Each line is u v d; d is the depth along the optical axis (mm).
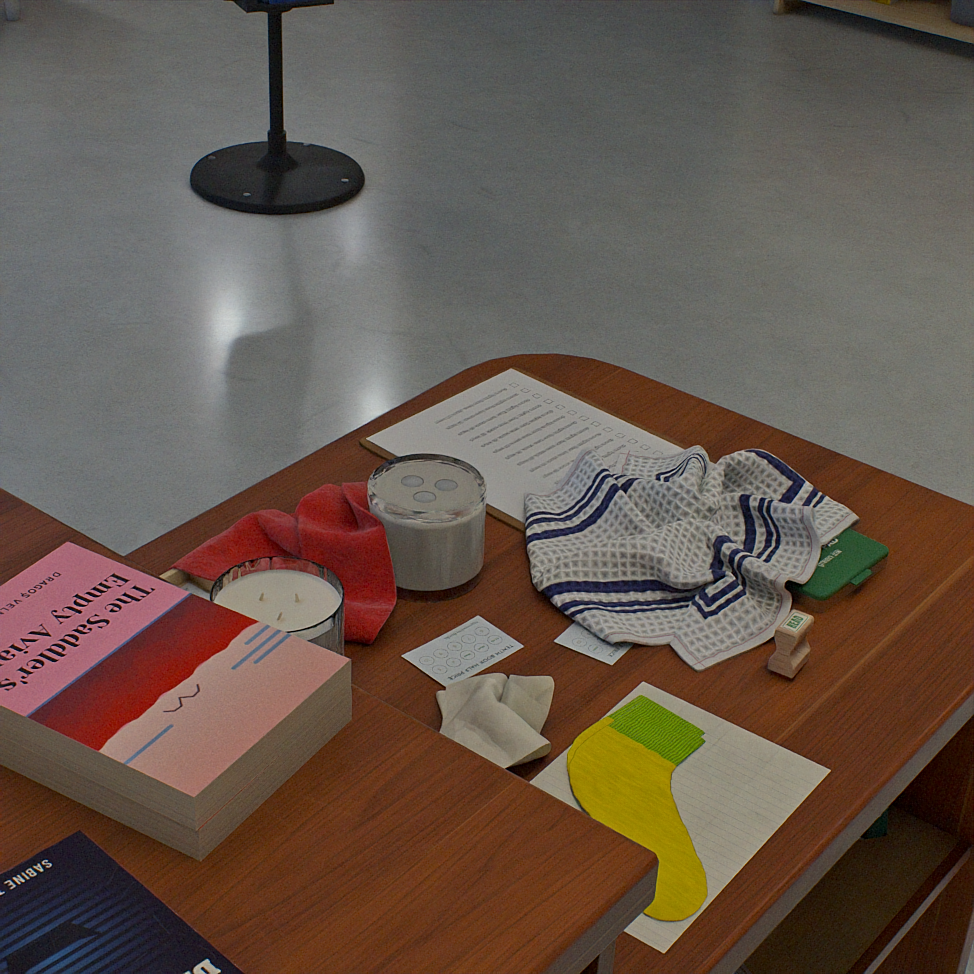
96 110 4580
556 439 1754
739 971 1624
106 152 4345
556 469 1706
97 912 947
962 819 1790
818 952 1663
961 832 1798
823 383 3500
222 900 999
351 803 1071
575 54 5117
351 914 995
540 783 1333
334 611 1376
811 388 3481
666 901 1230
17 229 3946
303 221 4049
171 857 1026
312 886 1012
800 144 4590
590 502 1623
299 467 1698
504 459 1718
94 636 1118
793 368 3548
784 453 1759
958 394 3486
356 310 3682
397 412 1795
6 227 3952
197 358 3477
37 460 3135
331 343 3554
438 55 5058
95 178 4206
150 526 2974
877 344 3653
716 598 1500
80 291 3701
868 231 4138
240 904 997
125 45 5015
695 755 1368
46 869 972
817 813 1319
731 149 4540
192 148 4390
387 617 1471
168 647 1112
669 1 5588
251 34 5143
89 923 940
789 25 5432
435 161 4386
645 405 1829
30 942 927
